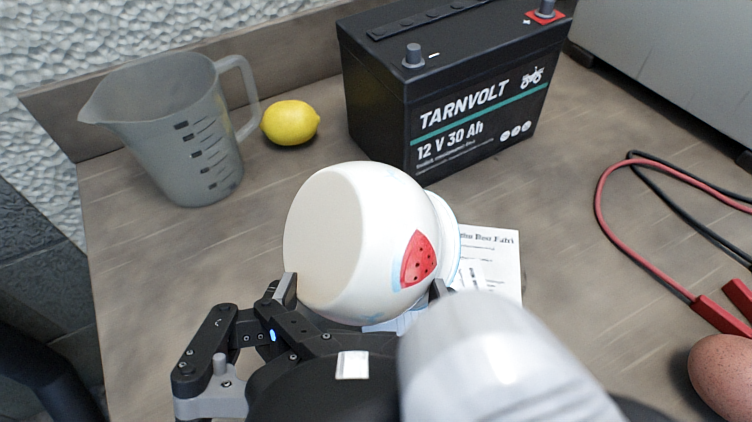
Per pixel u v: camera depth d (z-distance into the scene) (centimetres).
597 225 43.7
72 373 81.0
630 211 44.6
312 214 24.6
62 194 62.2
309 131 50.1
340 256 22.2
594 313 37.9
